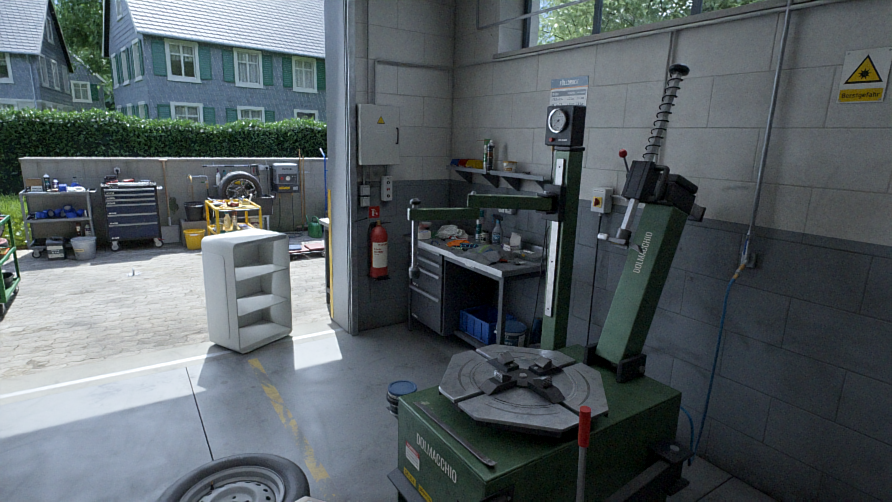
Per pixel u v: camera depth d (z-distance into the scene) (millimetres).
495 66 3758
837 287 2065
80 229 6725
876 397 1991
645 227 2305
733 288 2424
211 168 7591
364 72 3793
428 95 4138
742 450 2465
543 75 3350
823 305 2113
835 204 2043
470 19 3959
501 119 3760
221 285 3643
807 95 2088
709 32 2402
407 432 2000
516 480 1637
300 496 2016
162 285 5327
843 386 2081
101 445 2615
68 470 2418
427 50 4050
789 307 2224
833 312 2085
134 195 6657
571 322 3356
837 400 2104
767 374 2331
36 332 4027
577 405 1815
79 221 6813
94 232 6888
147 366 3500
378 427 2847
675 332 2710
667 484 2003
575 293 3299
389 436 2765
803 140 2116
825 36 2016
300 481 2100
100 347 3784
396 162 3954
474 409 1769
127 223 6710
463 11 4025
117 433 2722
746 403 2426
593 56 2990
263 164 8002
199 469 2154
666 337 2760
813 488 2214
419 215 2379
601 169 3022
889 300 1926
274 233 3907
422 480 1929
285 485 2102
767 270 2287
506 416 1730
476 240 3937
